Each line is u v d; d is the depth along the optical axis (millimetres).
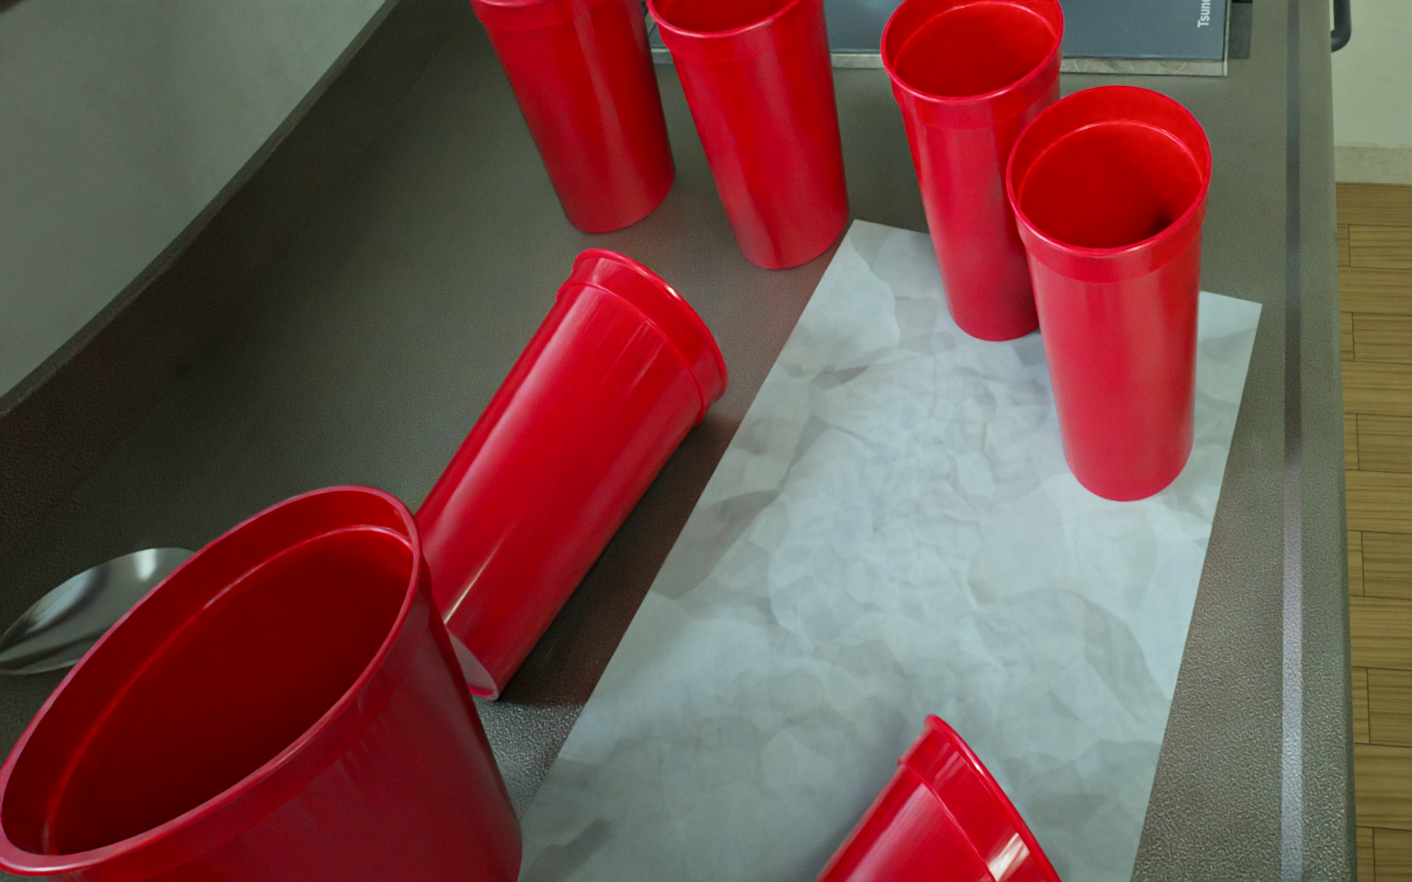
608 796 527
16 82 635
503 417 567
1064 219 613
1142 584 583
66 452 653
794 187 708
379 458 654
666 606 587
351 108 815
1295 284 701
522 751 543
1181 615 572
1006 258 655
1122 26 862
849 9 892
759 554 604
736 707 552
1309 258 712
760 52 655
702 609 585
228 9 734
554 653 574
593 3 692
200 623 449
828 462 639
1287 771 520
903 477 630
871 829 435
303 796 406
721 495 628
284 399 686
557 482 559
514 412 568
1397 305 1845
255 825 401
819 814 518
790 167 700
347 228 777
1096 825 510
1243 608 573
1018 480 626
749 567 600
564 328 594
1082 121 600
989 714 544
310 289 742
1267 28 871
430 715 442
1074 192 611
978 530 607
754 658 567
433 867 457
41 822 410
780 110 680
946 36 676
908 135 636
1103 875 497
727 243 752
